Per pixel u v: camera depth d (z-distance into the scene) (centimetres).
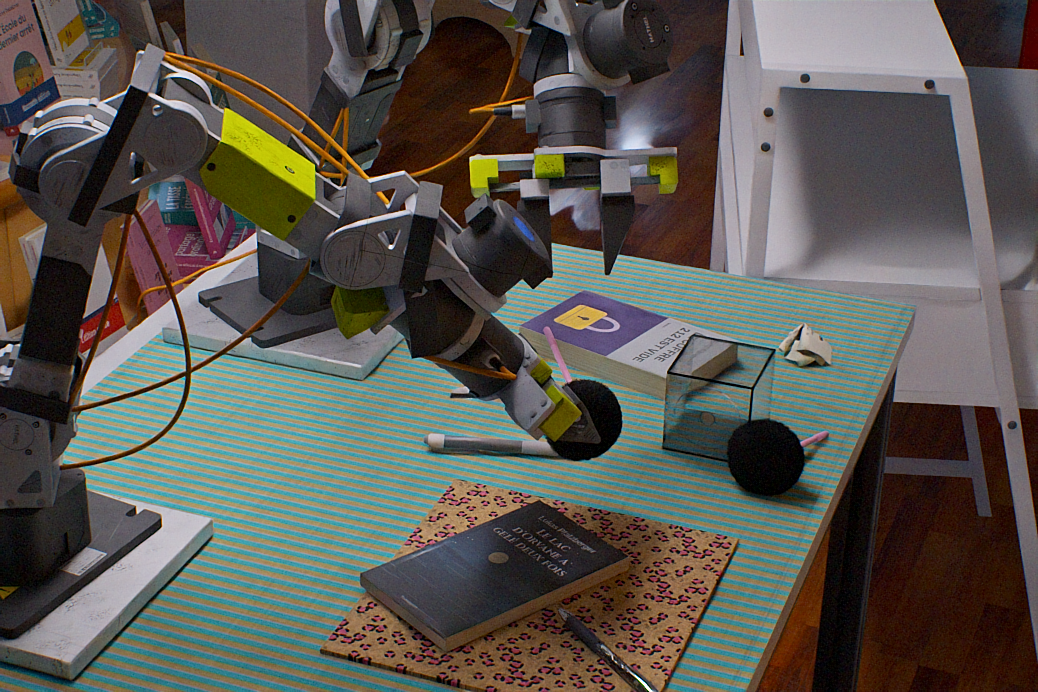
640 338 180.6
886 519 329.9
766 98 211.8
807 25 225.1
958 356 226.8
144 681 135.5
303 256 180.6
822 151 261.0
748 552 152.3
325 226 133.4
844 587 205.6
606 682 136.0
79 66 332.8
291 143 175.4
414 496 158.7
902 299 224.0
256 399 173.0
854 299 194.8
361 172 146.0
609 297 193.9
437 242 133.7
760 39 219.8
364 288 134.7
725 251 269.0
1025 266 228.4
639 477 162.3
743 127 268.6
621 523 155.0
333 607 144.2
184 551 148.2
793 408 173.8
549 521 152.8
